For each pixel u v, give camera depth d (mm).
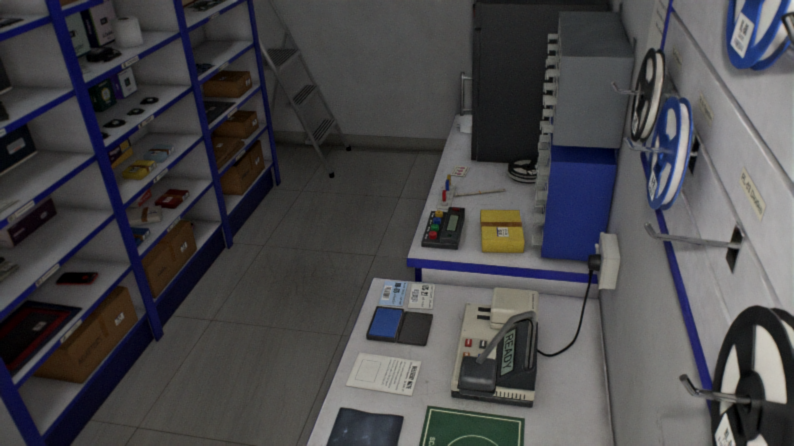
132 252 2433
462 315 1540
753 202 518
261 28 3962
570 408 1280
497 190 1939
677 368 796
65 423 2179
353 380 1367
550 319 1515
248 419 2283
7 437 1983
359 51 3909
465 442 1215
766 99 508
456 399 1312
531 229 1751
